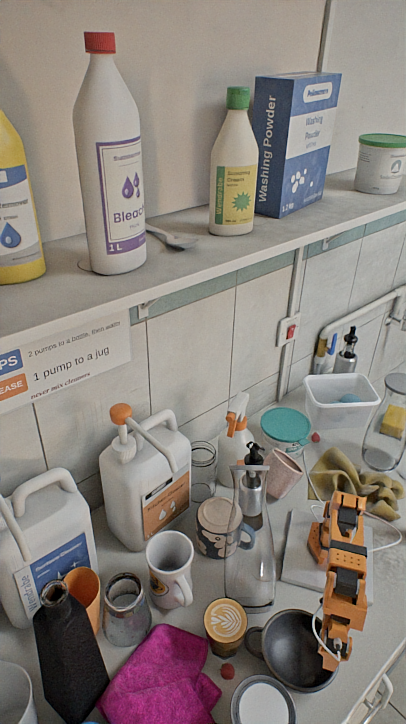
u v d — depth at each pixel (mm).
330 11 932
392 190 1020
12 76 636
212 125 877
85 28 670
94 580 871
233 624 835
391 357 1926
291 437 1209
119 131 572
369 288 1544
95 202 604
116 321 911
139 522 976
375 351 1795
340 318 1479
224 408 1289
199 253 736
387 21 1067
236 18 817
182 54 780
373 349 1777
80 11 657
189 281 675
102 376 950
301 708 806
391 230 1472
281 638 874
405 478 1212
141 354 995
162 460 951
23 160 576
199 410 1219
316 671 834
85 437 993
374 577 997
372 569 996
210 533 964
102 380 955
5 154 553
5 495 921
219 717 793
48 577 860
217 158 732
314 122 850
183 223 847
